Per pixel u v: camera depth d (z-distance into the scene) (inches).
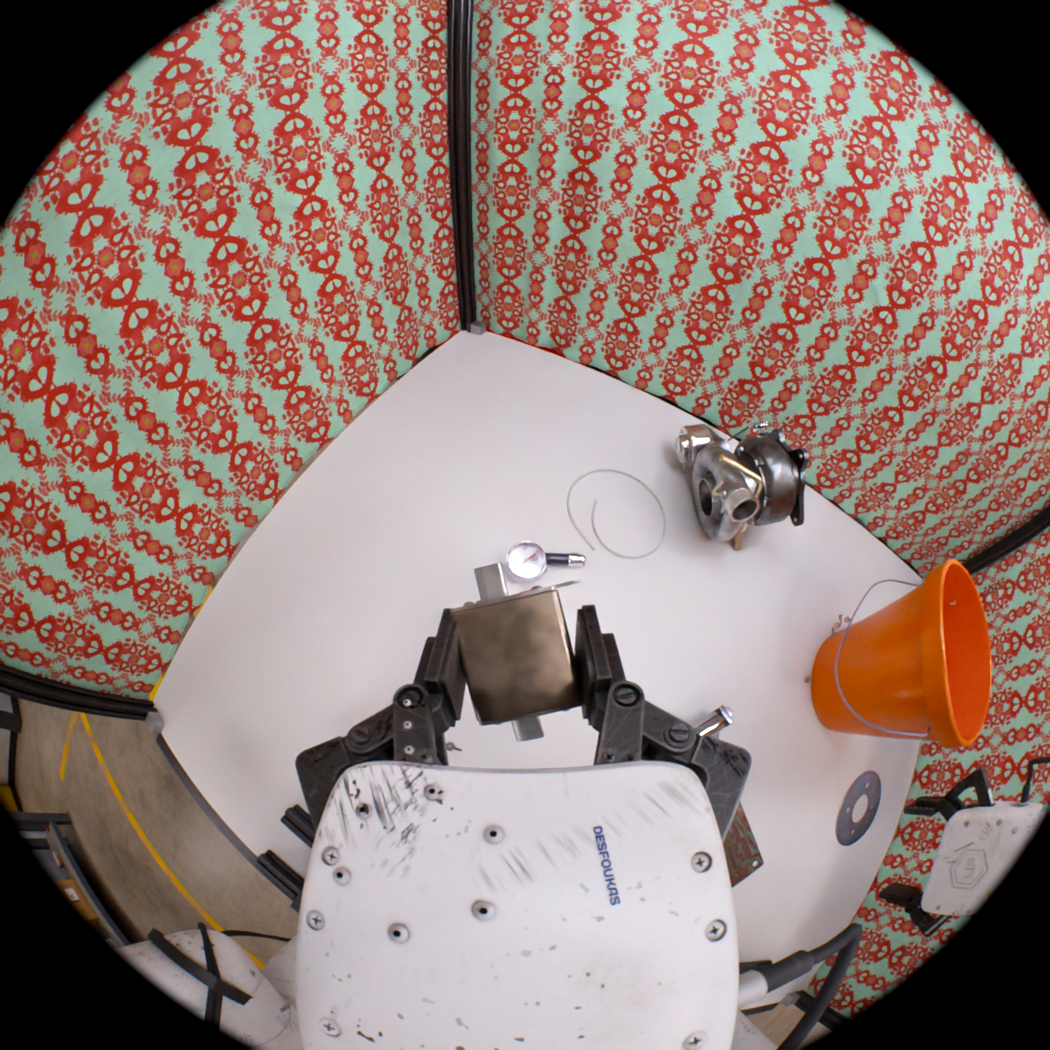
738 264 14.77
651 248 16.97
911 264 6.81
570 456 22.86
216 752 11.60
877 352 12.45
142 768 22.45
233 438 14.82
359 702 14.80
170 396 9.79
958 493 12.46
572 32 5.21
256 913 15.31
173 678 13.09
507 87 9.84
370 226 14.84
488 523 20.17
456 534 19.72
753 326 17.46
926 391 10.95
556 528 20.24
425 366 26.94
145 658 11.41
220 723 12.61
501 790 2.50
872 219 6.88
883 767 11.47
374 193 13.21
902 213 5.08
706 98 6.73
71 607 6.04
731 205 11.91
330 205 11.75
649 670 16.46
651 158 11.76
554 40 5.95
